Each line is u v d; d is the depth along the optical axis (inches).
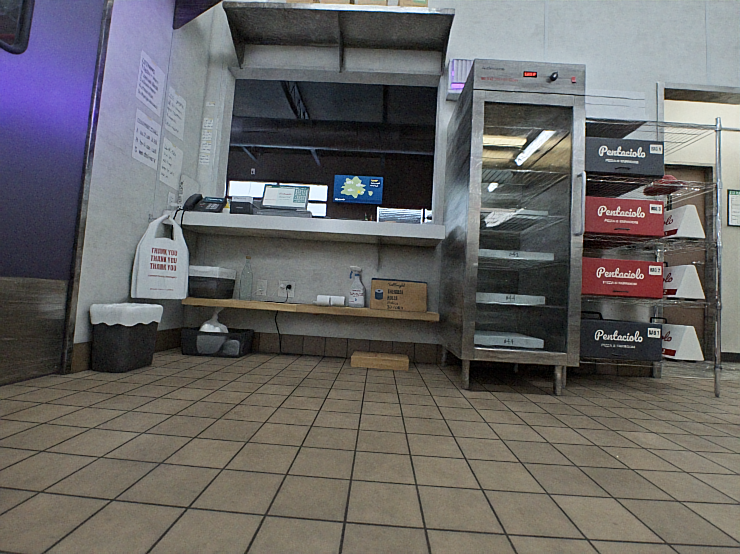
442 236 83.14
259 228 84.59
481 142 68.78
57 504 25.73
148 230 76.27
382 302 85.17
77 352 62.28
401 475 33.89
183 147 92.37
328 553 22.94
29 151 52.30
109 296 69.82
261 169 266.36
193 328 90.54
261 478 31.70
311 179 264.82
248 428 42.97
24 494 26.55
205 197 94.77
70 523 23.83
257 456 35.87
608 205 75.80
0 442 34.45
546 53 99.02
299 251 97.83
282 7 87.58
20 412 42.45
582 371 93.37
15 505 25.16
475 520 27.43
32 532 22.63
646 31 98.70
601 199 75.92
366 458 37.04
